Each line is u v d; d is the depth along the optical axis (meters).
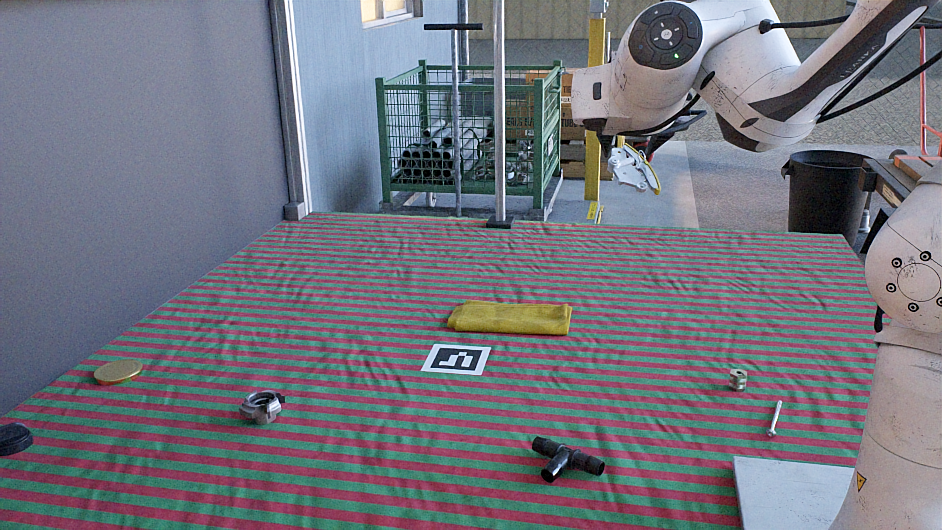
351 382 1.189
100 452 1.029
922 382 0.688
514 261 1.657
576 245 1.742
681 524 0.874
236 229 1.734
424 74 4.322
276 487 0.952
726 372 1.193
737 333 1.316
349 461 0.999
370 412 1.108
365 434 1.056
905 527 0.723
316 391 1.166
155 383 1.199
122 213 1.350
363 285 1.550
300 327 1.375
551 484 0.946
